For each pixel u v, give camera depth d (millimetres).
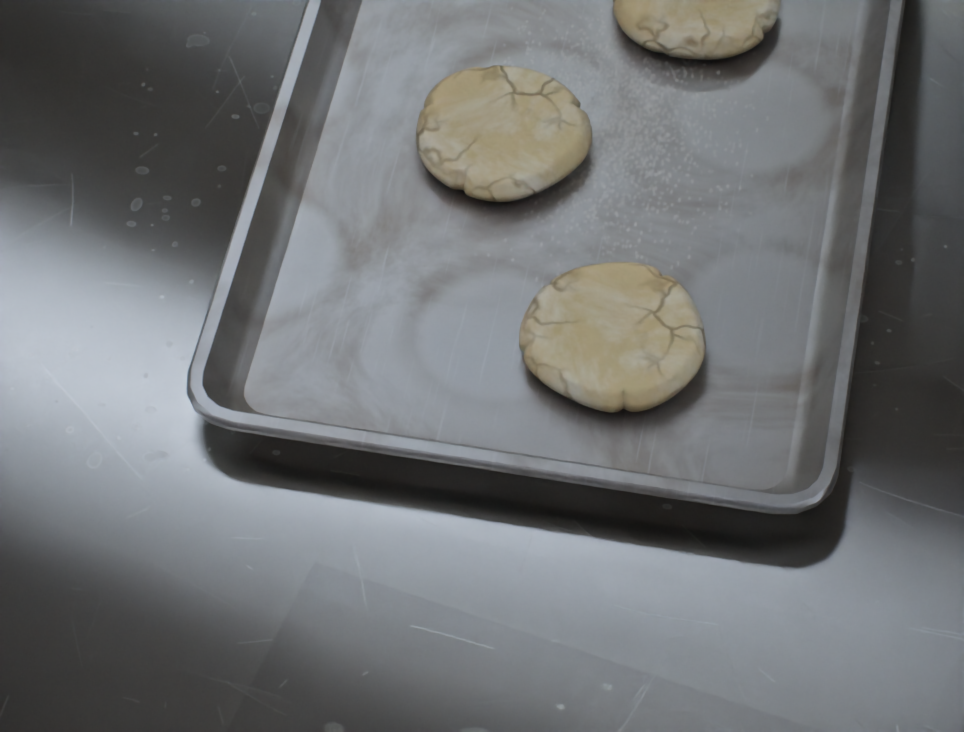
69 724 979
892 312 1092
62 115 1153
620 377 1053
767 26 1171
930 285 1100
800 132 1147
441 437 1053
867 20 1182
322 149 1140
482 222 1117
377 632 1003
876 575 1018
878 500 1038
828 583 1016
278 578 1016
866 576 1018
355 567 1019
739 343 1080
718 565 1020
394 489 1040
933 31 1184
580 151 1126
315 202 1123
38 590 1013
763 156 1139
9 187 1130
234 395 1062
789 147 1142
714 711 983
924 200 1127
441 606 1009
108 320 1088
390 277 1100
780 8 1190
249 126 1150
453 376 1070
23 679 990
